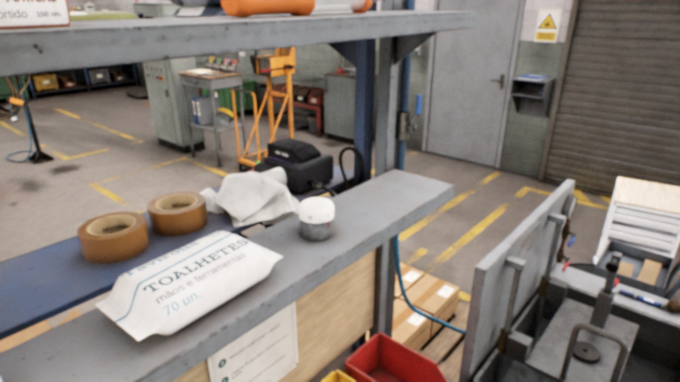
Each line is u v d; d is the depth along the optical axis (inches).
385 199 36.34
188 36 16.64
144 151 232.00
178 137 226.11
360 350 44.39
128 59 15.22
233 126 212.41
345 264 29.01
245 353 34.63
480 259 134.97
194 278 22.08
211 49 17.51
